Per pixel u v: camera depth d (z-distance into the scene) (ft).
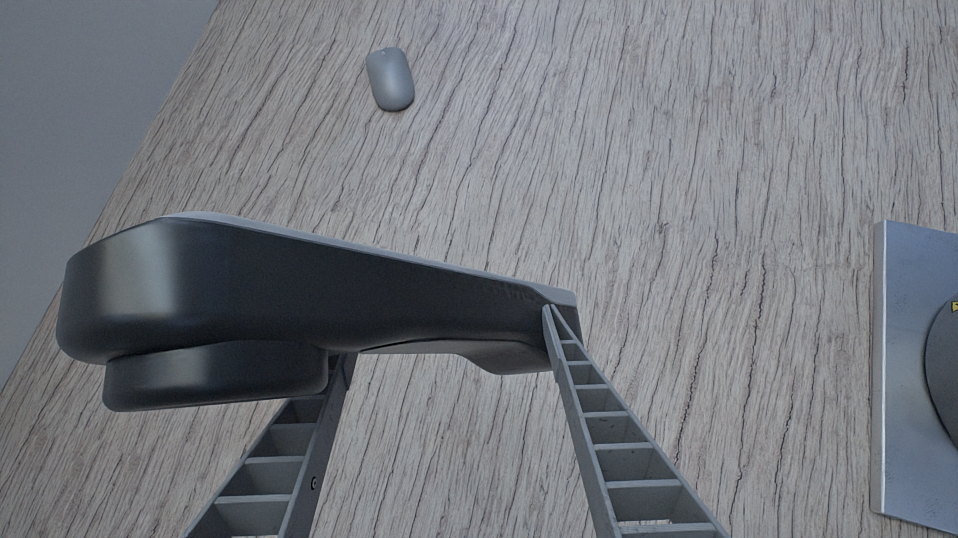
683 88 1.970
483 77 2.068
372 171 1.958
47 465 1.672
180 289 0.294
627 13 2.120
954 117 1.830
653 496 0.397
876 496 1.418
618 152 1.896
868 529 1.418
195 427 1.674
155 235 0.298
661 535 0.357
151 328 0.284
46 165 1.738
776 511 1.452
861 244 1.699
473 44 2.132
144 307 0.284
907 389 1.484
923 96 1.870
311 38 2.219
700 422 1.550
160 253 0.296
